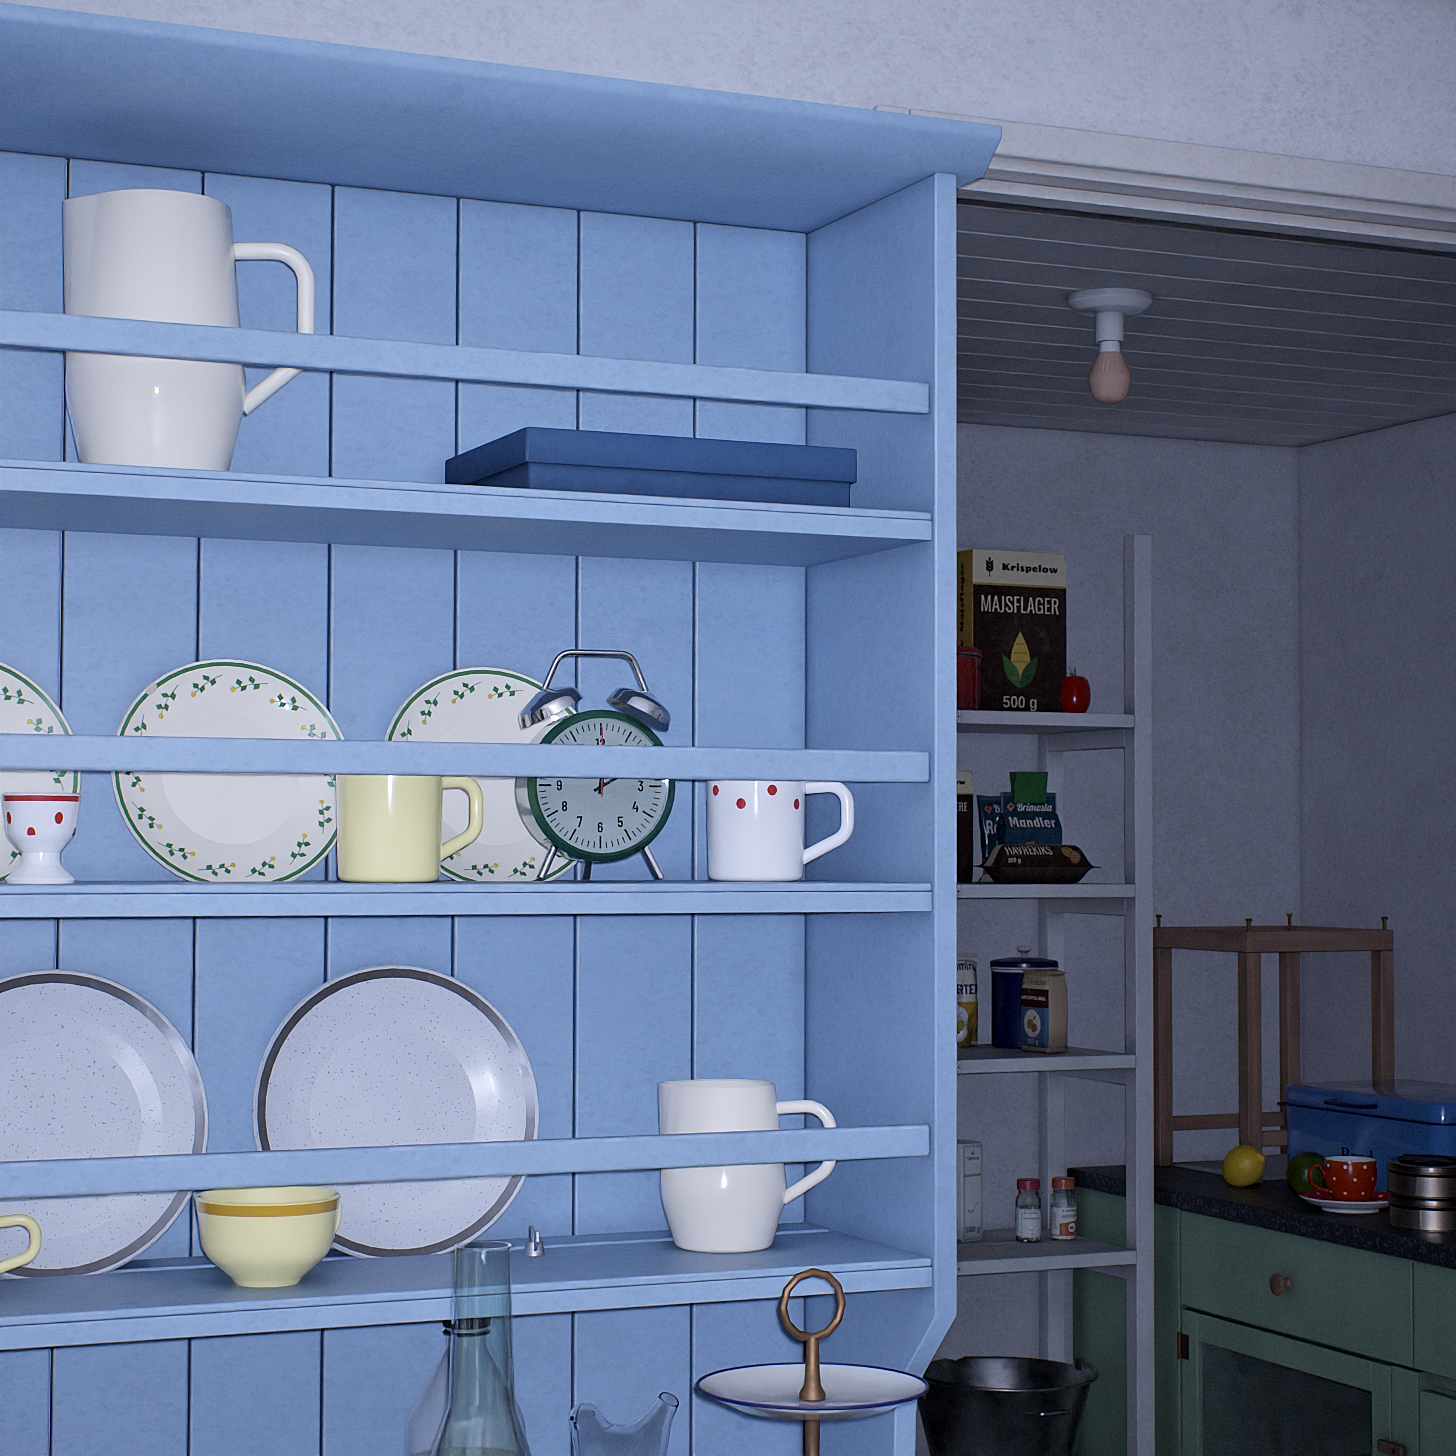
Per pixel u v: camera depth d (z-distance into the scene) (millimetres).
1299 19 2345
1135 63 2278
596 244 2066
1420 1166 4037
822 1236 2023
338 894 1758
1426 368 4267
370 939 1975
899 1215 1964
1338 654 4978
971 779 4705
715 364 2102
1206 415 4732
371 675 1983
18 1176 1673
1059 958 4821
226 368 1813
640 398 2076
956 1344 4749
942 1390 4496
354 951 1970
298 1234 1767
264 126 1829
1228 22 2316
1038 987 4569
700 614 2088
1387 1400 4025
